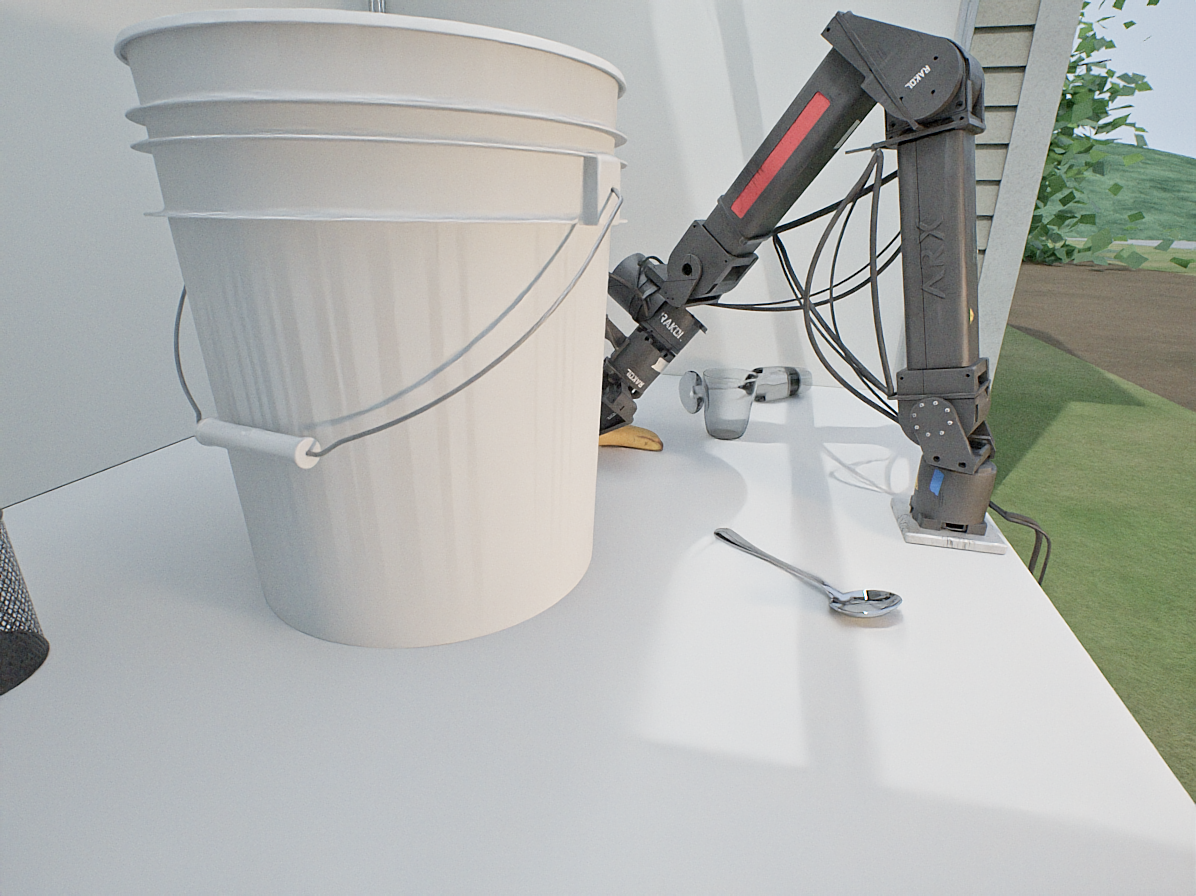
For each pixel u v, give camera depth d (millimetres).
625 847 292
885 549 557
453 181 323
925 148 503
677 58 976
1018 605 480
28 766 328
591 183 374
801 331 1066
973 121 486
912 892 275
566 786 322
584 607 468
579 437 445
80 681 387
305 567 407
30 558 520
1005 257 2131
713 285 665
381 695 380
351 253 323
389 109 302
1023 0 1907
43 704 369
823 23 916
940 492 560
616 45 991
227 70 296
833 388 1075
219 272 344
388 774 327
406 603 408
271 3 850
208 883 273
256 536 429
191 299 380
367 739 349
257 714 364
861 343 1049
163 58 309
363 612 410
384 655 414
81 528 569
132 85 682
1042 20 1902
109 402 693
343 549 393
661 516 611
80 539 551
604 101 383
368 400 354
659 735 355
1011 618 464
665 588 494
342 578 402
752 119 979
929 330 535
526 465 407
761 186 598
